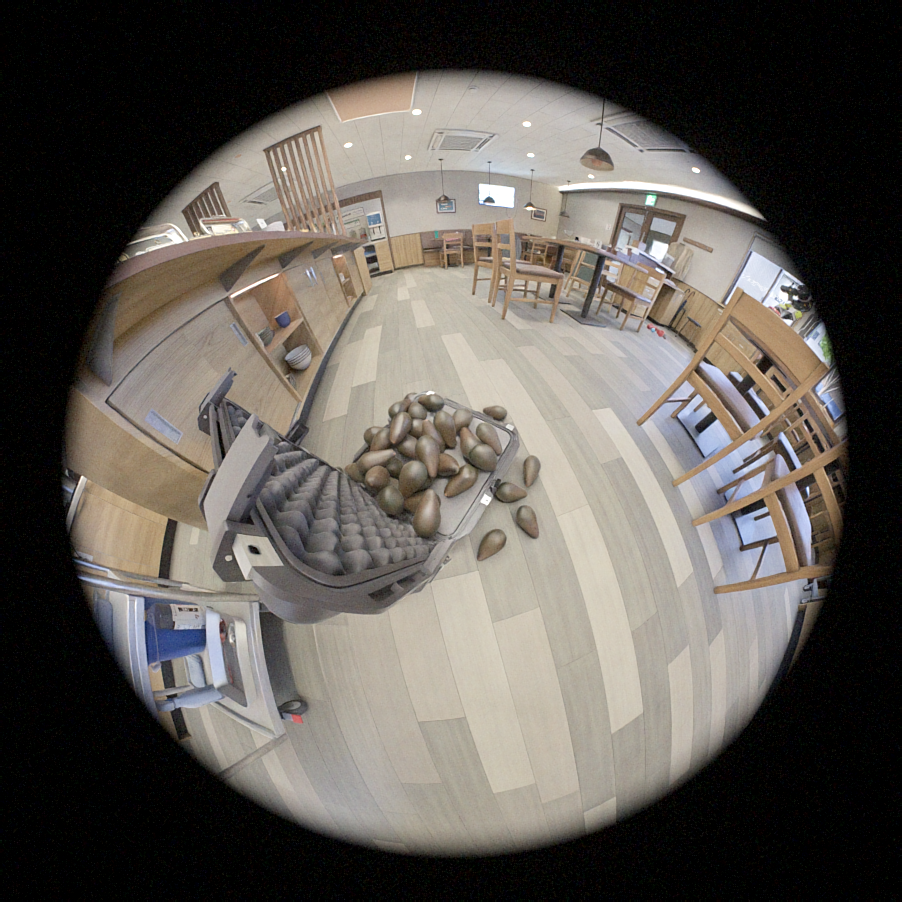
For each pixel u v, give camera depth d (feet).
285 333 2.183
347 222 7.273
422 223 8.984
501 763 0.591
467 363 3.348
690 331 5.086
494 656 1.316
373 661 1.289
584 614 1.418
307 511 0.531
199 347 0.762
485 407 2.642
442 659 1.323
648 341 4.532
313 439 2.676
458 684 1.180
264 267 1.272
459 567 1.776
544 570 1.699
